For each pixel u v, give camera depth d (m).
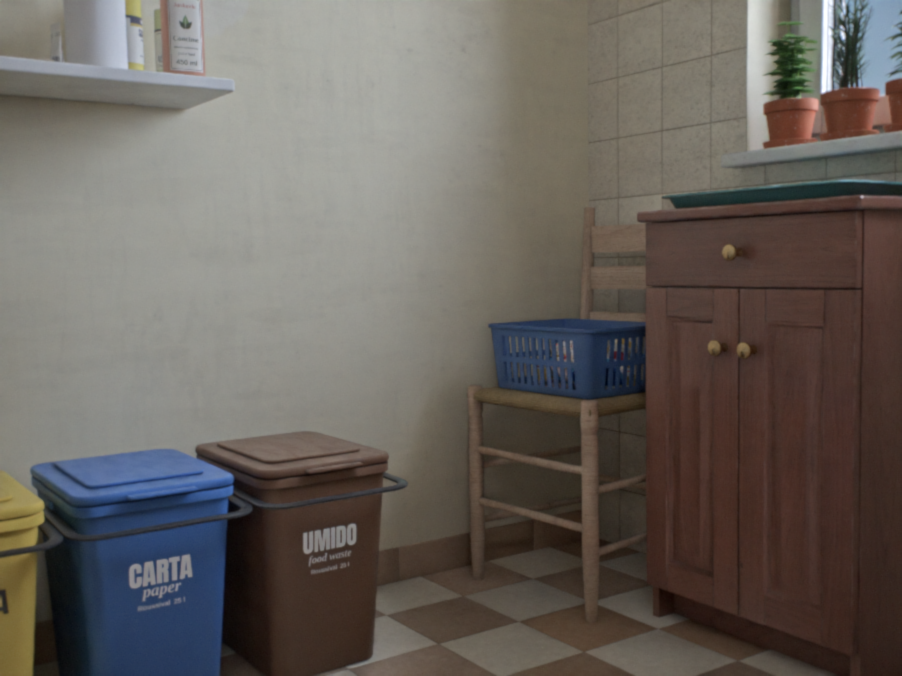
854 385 1.653
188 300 2.028
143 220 1.969
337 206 2.208
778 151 2.069
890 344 1.702
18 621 1.513
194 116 2.016
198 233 2.033
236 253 2.081
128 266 1.957
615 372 2.148
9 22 1.815
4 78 1.658
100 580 1.577
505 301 2.488
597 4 2.557
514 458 2.213
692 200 1.929
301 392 2.182
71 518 1.593
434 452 2.390
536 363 2.215
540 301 2.552
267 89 2.101
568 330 2.111
